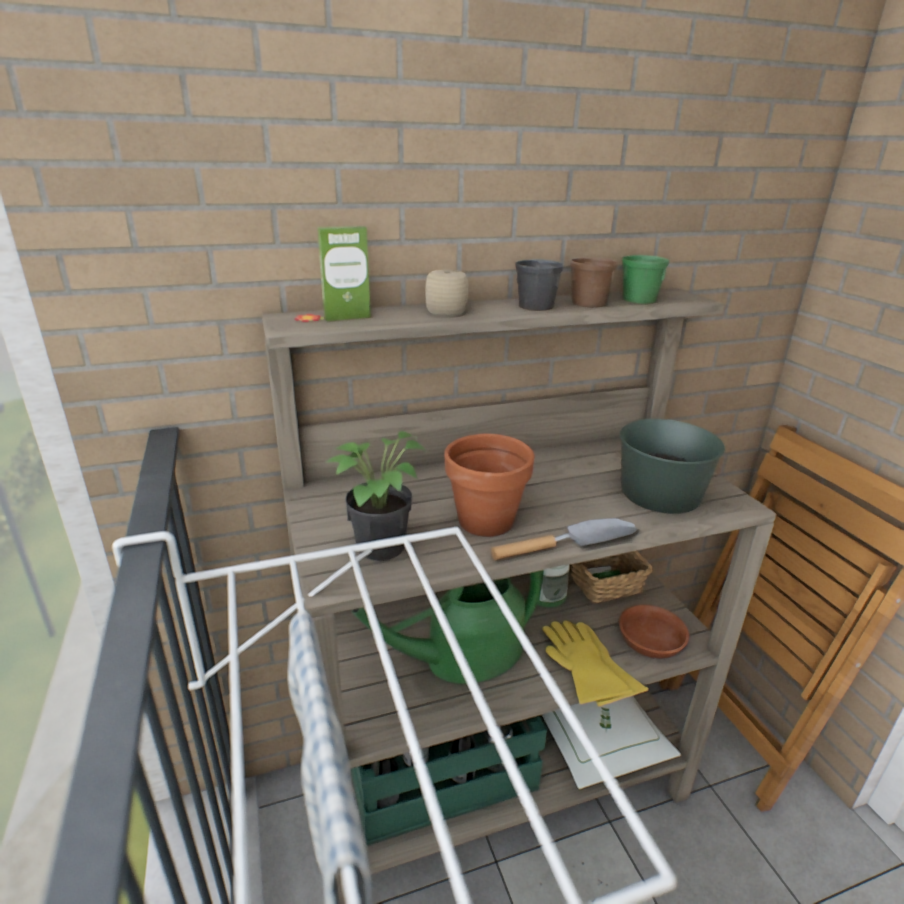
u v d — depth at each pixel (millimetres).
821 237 1404
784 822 1500
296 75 946
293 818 1485
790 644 1505
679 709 1794
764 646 1572
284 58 932
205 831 970
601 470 1300
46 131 878
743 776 1607
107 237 959
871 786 1513
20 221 914
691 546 1744
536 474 1278
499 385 1306
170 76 897
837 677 1365
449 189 1095
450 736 1137
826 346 1428
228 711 1459
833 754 1560
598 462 1332
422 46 984
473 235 1146
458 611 1185
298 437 1163
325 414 1207
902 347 1263
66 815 481
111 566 1202
